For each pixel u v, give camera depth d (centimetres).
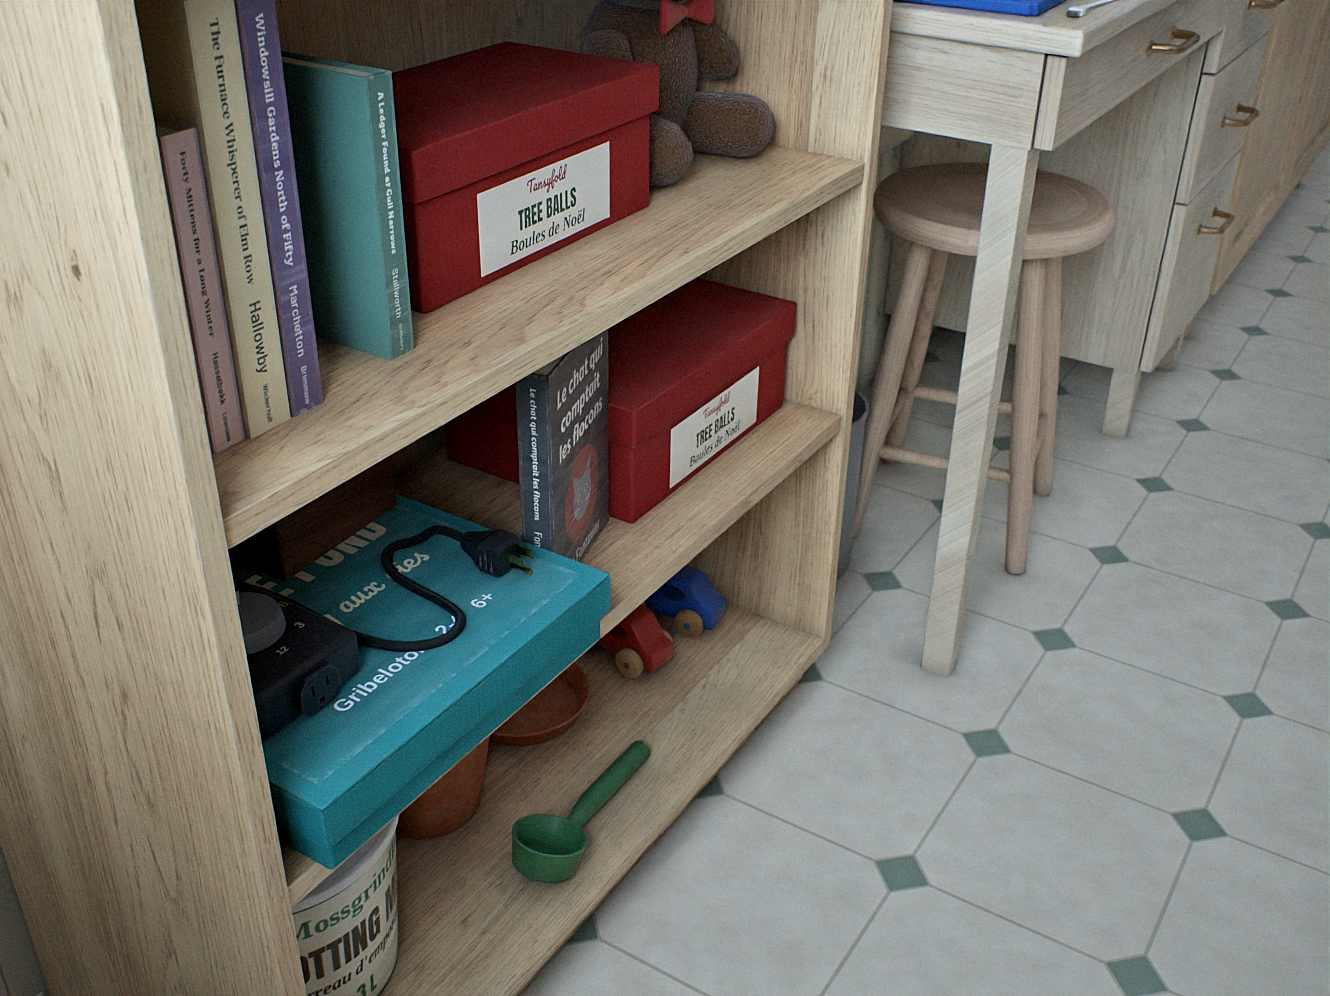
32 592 78.4
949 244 157.1
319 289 85.5
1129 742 148.3
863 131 122.4
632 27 114.5
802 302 133.6
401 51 109.5
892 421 185.7
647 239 104.6
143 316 60.7
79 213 60.0
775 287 134.6
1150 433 212.1
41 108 58.3
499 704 93.5
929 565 178.5
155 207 58.6
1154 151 187.6
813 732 149.0
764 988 119.1
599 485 113.7
